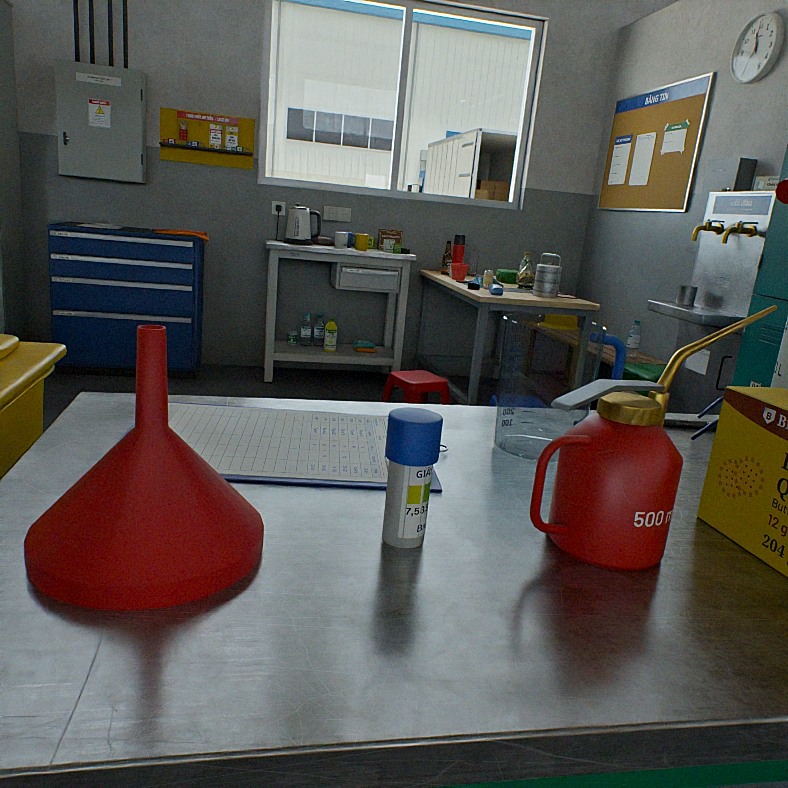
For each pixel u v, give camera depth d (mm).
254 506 573
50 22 3887
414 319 4758
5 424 737
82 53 3956
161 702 345
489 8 4314
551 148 4620
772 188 2795
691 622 464
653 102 4036
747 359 2565
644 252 4088
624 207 4300
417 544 529
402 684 375
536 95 4532
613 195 4438
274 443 714
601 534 519
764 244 2506
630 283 4224
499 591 478
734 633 456
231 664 378
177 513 443
